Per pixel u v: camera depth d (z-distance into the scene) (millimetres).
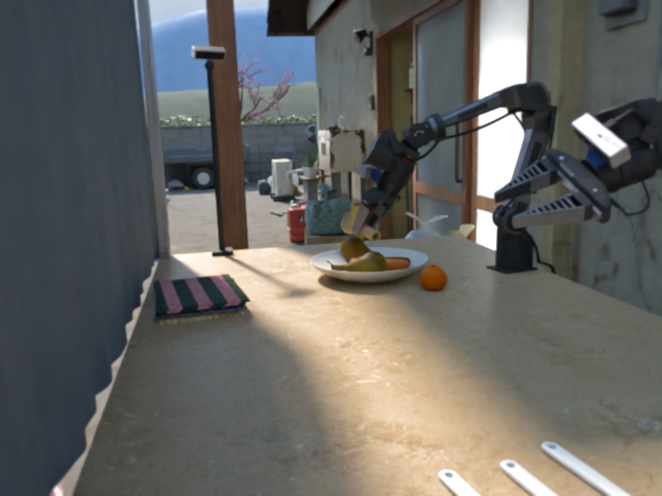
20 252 540
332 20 7334
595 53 2347
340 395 782
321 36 8136
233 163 2246
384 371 855
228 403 769
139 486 594
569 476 588
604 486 557
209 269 1531
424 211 4244
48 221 595
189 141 12620
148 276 1458
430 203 4110
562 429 678
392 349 939
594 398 752
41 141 585
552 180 845
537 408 730
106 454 655
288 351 944
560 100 2444
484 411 726
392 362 887
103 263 890
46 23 653
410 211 5461
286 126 12938
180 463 633
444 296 1222
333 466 618
